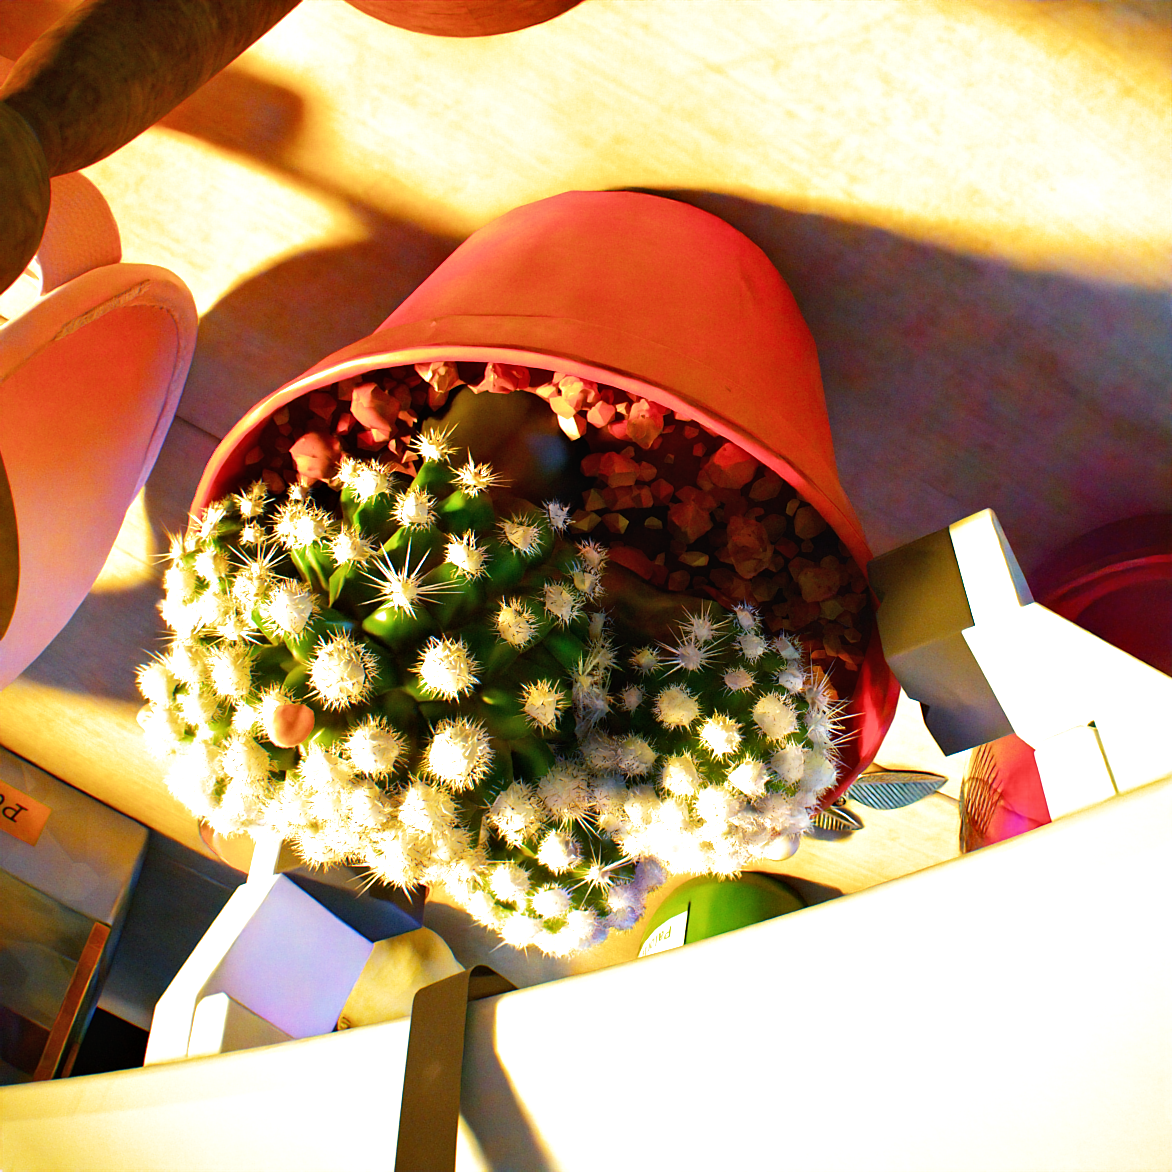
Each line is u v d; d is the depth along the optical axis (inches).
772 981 3.46
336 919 5.58
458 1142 3.45
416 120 7.11
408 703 4.02
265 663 4.07
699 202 7.33
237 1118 3.85
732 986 3.51
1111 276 7.37
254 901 5.27
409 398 5.30
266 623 4.15
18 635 6.78
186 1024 4.77
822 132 6.98
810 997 3.37
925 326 7.73
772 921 3.70
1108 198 7.05
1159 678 4.01
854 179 7.15
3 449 5.92
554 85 6.92
